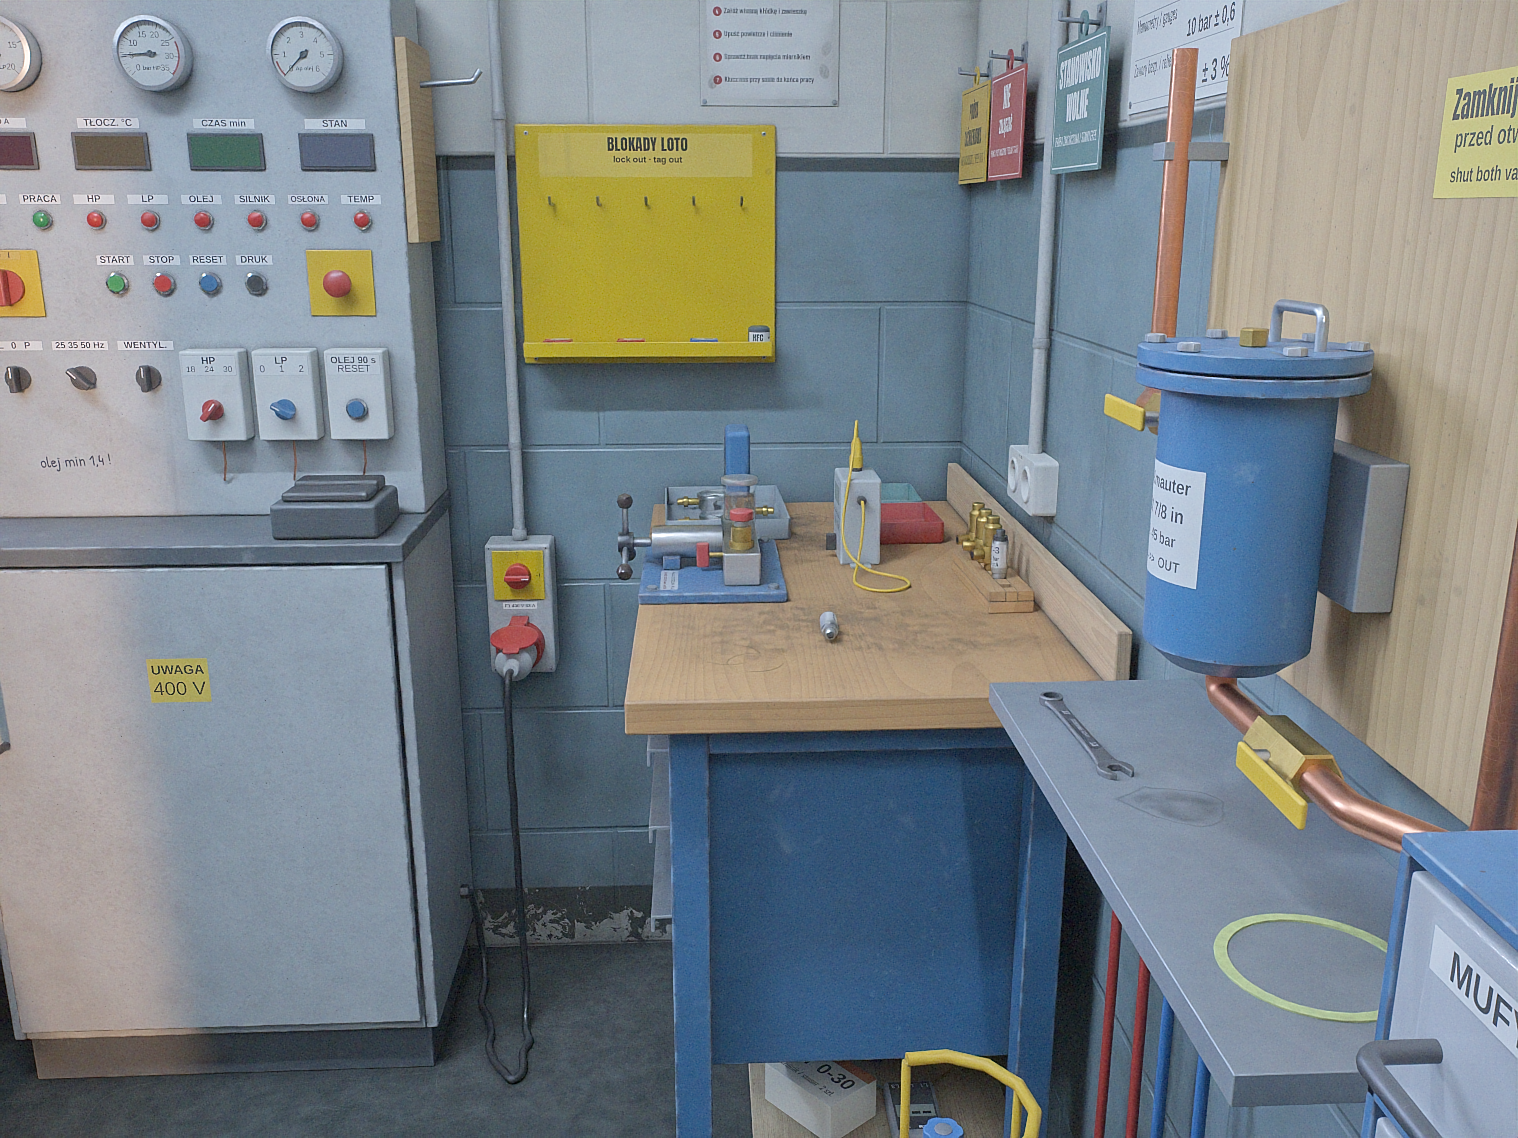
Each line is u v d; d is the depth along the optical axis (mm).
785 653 1568
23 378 2059
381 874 2104
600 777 2532
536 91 2202
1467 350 785
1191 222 1267
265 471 2125
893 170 2266
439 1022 2288
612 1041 2316
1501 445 753
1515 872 427
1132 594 1455
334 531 1980
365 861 2096
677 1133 1606
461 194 2238
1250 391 830
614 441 2363
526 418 2344
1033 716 1183
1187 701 1219
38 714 2004
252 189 2011
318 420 2076
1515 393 739
